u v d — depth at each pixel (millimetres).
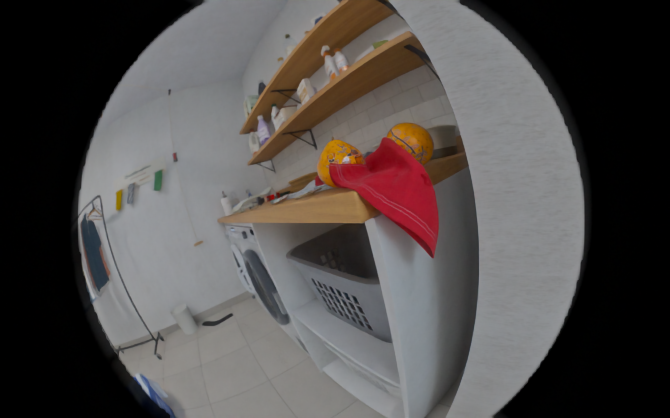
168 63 962
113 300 1061
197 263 1773
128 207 1309
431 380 400
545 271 138
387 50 471
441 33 139
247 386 851
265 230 782
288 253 762
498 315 207
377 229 252
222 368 1012
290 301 834
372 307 464
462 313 466
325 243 883
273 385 857
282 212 411
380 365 443
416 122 742
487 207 196
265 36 1275
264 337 1334
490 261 209
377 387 696
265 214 505
